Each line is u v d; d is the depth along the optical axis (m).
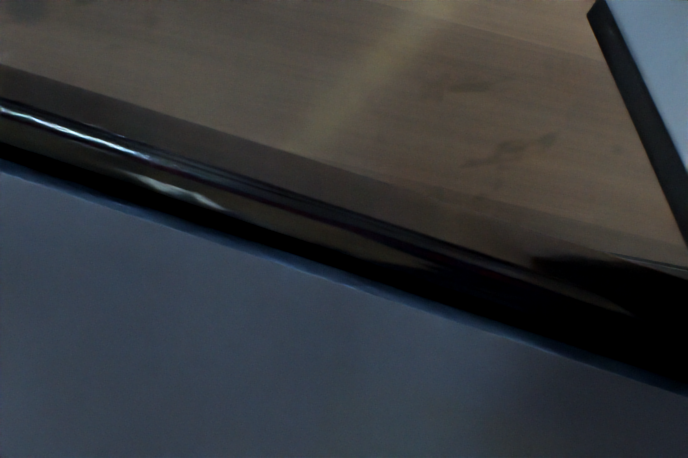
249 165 0.092
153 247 0.093
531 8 0.140
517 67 0.142
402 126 0.144
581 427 0.092
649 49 0.098
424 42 0.141
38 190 0.093
